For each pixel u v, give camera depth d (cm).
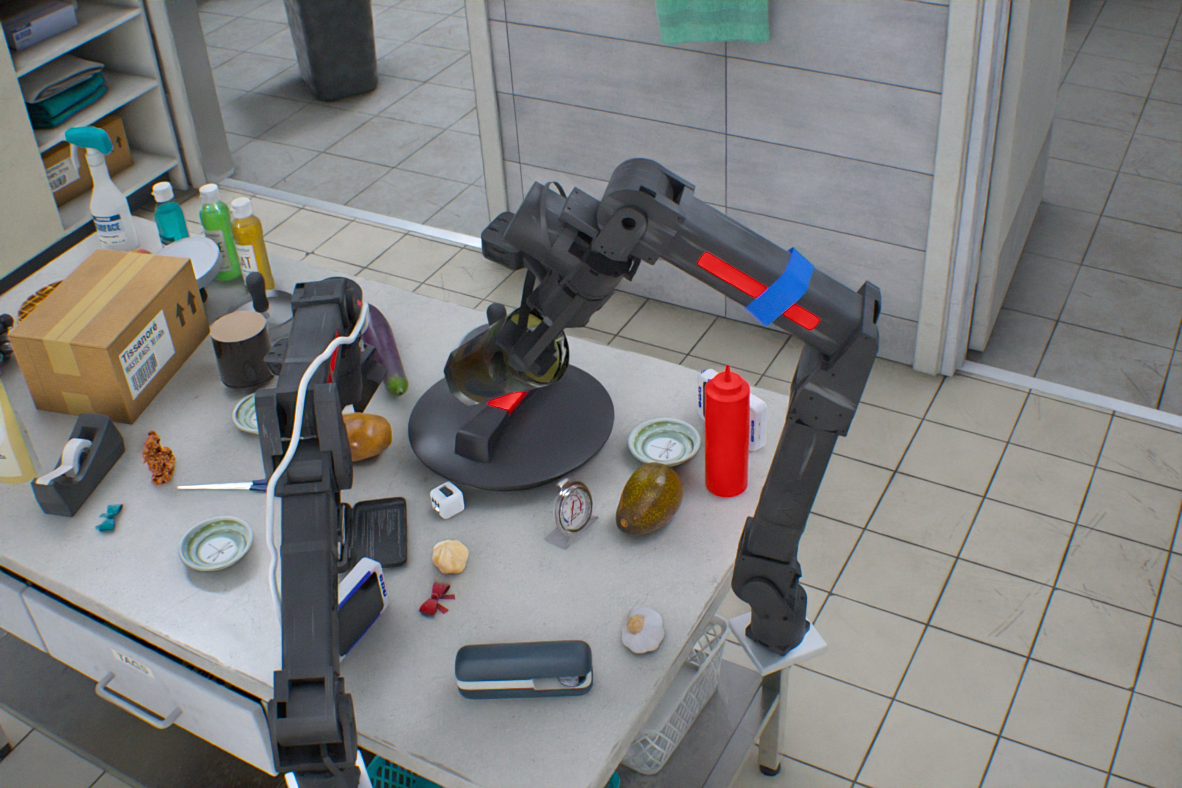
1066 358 313.2
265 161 427.8
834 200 299.1
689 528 159.4
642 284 343.9
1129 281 339.0
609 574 153.9
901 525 270.2
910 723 228.8
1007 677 235.4
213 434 180.4
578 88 318.1
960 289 295.2
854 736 227.5
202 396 187.9
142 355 183.7
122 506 168.4
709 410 156.4
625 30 301.6
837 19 272.9
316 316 146.1
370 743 137.2
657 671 141.4
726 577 152.5
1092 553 259.3
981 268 303.2
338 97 463.1
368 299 206.2
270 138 442.1
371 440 168.9
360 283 210.2
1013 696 231.7
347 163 422.1
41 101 365.1
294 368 136.7
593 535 159.5
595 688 140.1
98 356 176.6
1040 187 364.4
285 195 406.5
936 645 243.1
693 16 279.2
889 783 218.8
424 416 173.7
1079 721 225.8
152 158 409.8
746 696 207.0
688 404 179.3
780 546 131.5
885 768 221.4
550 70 319.3
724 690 208.3
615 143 322.0
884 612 250.9
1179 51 461.6
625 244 112.4
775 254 114.3
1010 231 313.2
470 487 168.1
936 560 261.2
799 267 114.1
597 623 147.7
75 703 213.0
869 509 274.8
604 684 140.4
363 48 455.7
